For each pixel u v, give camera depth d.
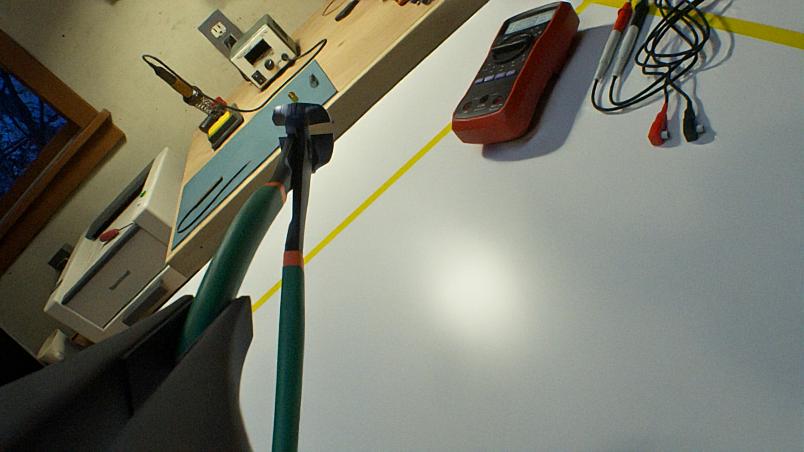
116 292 1.138
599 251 0.320
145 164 1.433
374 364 0.386
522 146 0.438
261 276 0.600
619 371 0.264
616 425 0.247
